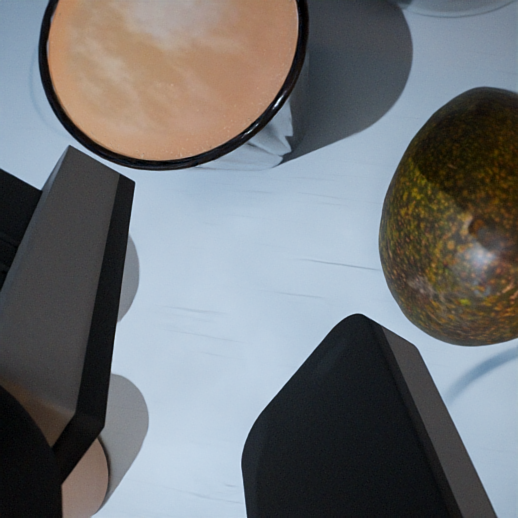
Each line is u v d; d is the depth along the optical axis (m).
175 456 0.311
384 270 0.241
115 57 0.196
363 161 0.288
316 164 0.292
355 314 0.075
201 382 0.307
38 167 0.321
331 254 0.292
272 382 0.300
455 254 0.209
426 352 0.285
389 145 0.285
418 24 0.279
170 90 0.193
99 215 0.054
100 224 0.053
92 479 0.299
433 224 0.213
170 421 0.311
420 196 0.218
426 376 0.069
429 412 0.062
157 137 0.194
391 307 0.288
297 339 0.297
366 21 0.284
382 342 0.069
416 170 0.223
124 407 0.316
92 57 0.198
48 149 0.319
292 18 0.184
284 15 0.185
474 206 0.206
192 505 0.310
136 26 0.194
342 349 0.074
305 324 0.296
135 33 0.195
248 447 0.081
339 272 0.292
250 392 0.302
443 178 0.213
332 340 0.077
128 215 0.057
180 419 0.310
